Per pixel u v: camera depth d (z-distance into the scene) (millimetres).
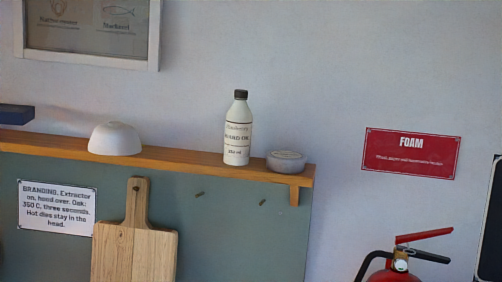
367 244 1515
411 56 1402
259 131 1496
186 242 1564
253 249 1539
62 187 1583
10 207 1621
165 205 1551
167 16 1470
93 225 1593
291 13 1423
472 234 1468
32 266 1649
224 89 1487
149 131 1541
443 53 1390
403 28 1392
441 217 1471
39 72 1553
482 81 1390
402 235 1399
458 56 1386
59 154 1459
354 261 1529
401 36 1396
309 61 1440
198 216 1544
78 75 1538
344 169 1483
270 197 1503
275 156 1401
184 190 1534
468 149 1427
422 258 1387
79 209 1589
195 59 1482
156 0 1444
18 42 1521
